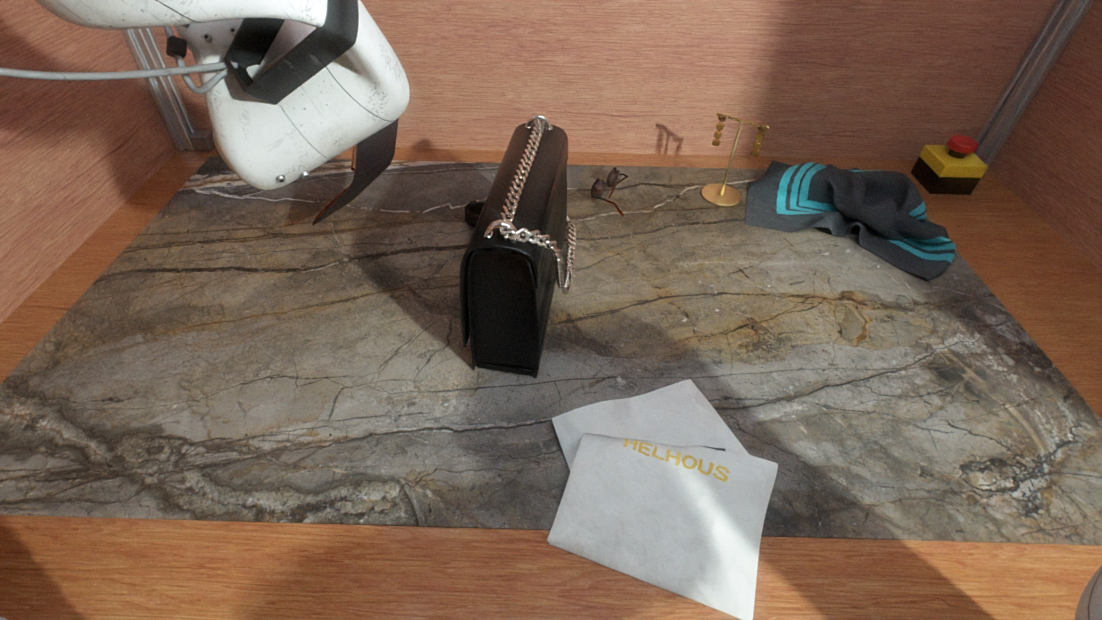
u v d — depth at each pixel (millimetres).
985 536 492
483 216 540
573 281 736
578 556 476
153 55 875
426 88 926
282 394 595
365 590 454
